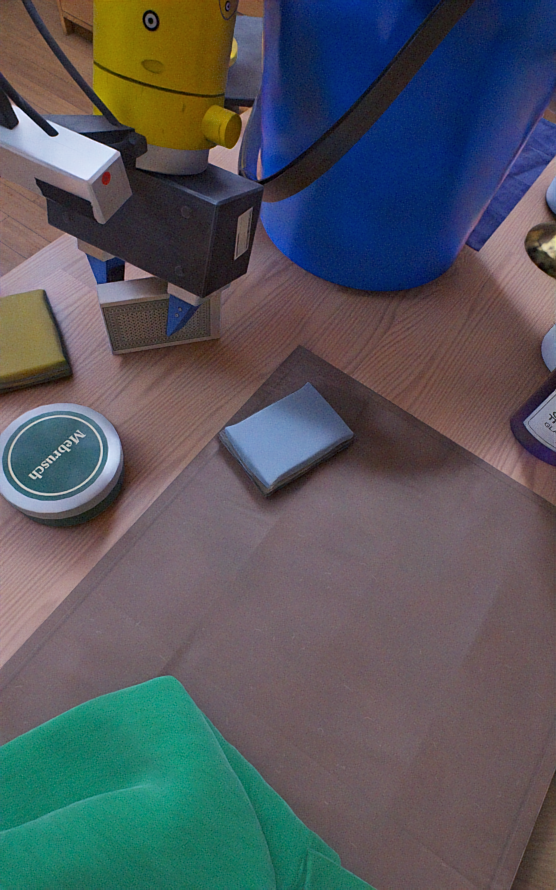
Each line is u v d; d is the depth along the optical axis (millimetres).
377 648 348
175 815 252
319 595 360
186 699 300
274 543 373
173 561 359
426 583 372
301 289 487
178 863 249
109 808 254
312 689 332
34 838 255
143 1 249
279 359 447
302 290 486
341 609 357
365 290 495
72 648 327
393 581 370
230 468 395
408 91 328
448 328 486
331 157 334
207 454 398
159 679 309
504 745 330
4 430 353
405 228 426
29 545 353
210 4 257
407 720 330
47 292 452
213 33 268
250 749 313
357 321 477
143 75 270
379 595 365
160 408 413
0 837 260
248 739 316
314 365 447
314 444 389
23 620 332
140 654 330
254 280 485
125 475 384
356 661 343
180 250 326
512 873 299
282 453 383
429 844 301
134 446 395
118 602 343
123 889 244
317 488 396
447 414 441
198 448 401
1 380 389
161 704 293
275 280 488
